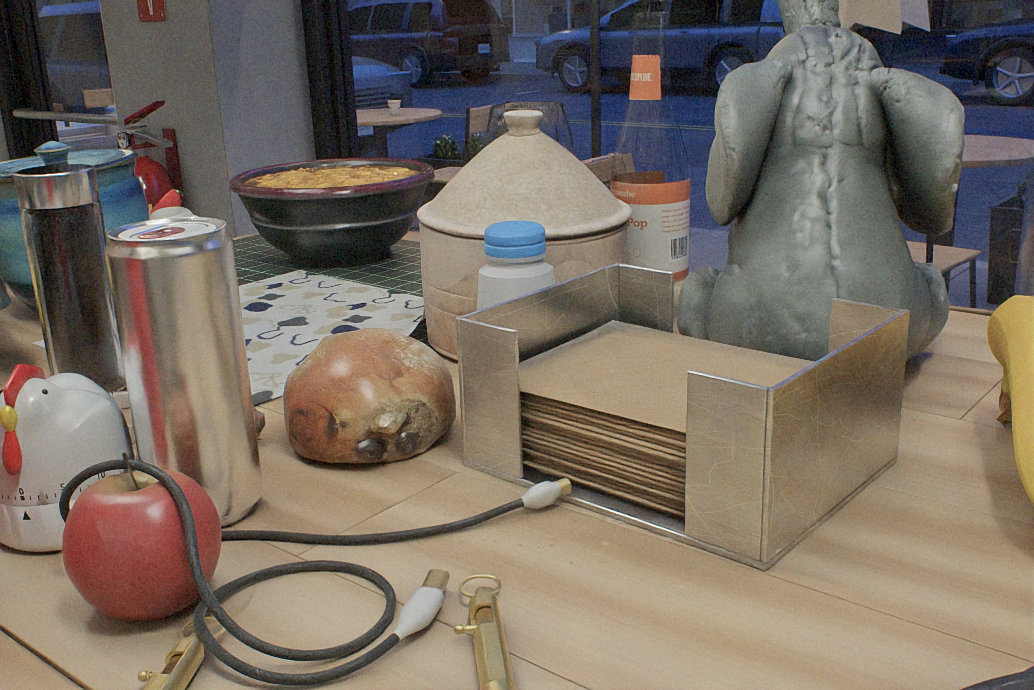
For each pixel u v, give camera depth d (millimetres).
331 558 483
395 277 967
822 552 473
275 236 987
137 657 414
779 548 465
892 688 379
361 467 578
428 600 427
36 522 488
